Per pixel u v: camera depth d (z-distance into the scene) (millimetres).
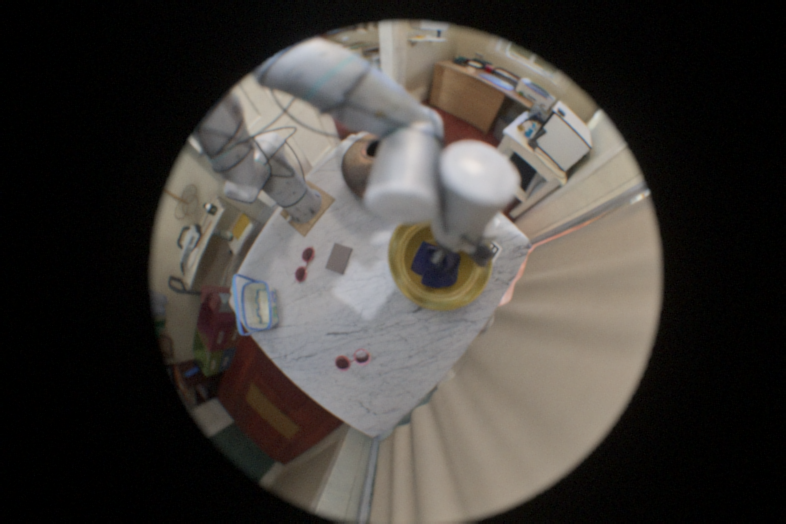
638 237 148
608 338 171
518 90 903
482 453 240
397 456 437
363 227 721
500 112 1323
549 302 447
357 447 932
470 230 276
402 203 233
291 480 630
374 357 674
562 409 171
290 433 1265
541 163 831
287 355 663
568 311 328
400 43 608
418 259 696
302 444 1262
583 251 375
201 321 989
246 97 312
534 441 172
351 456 803
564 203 854
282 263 701
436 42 666
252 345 1375
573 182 708
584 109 578
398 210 252
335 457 748
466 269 666
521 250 727
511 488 100
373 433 635
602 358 164
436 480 239
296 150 1018
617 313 171
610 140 294
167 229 355
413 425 546
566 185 787
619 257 211
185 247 555
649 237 103
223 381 1289
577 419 124
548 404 210
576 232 447
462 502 130
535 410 230
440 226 317
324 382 657
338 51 81
